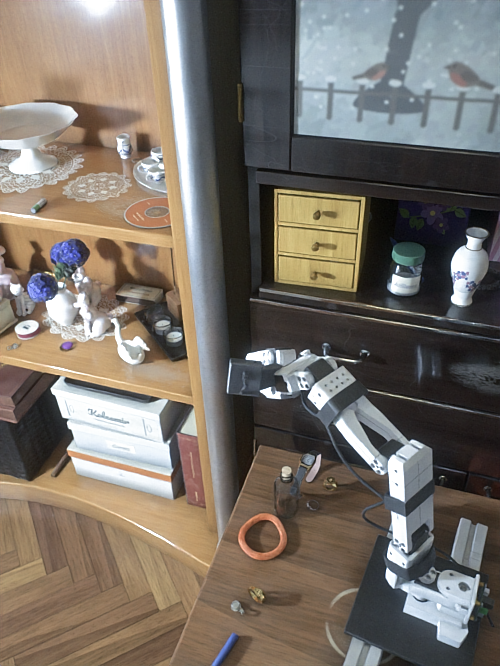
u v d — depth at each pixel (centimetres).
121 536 160.9
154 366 134.7
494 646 82.2
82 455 160.5
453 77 71.9
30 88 132.3
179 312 144.9
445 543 94.4
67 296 142.5
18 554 157.6
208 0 91.8
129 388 131.5
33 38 125.0
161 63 83.0
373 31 71.6
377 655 77.8
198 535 151.9
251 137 83.8
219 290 98.0
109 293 157.4
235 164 116.3
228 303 127.3
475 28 68.2
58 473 168.3
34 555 157.2
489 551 93.1
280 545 93.8
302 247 94.7
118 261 154.8
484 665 80.3
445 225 104.8
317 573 91.1
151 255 150.2
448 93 73.1
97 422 152.5
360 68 74.6
